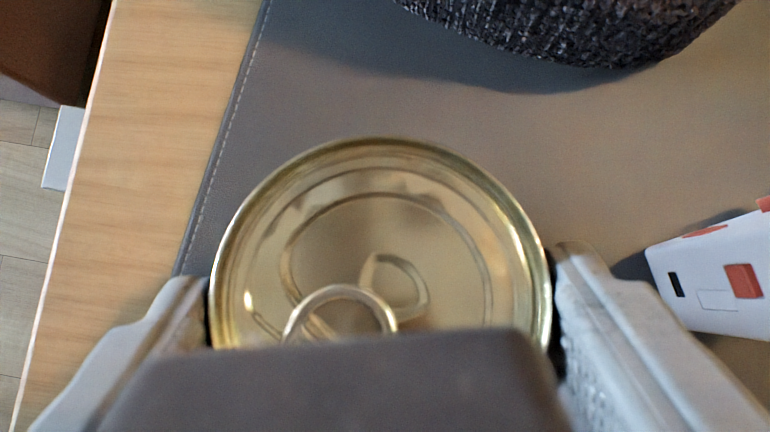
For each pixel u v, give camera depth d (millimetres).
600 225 236
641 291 109
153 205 243
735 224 201
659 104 242
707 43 245
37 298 989
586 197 238
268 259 129
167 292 128
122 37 253
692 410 78
